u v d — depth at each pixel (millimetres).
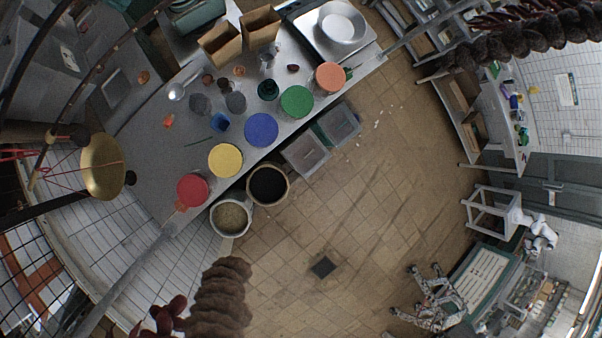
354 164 1836
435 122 2034
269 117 655
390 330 2186
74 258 275
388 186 1938
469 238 2377
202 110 756
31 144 244
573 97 711
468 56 225
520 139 1299
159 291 491
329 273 1869
